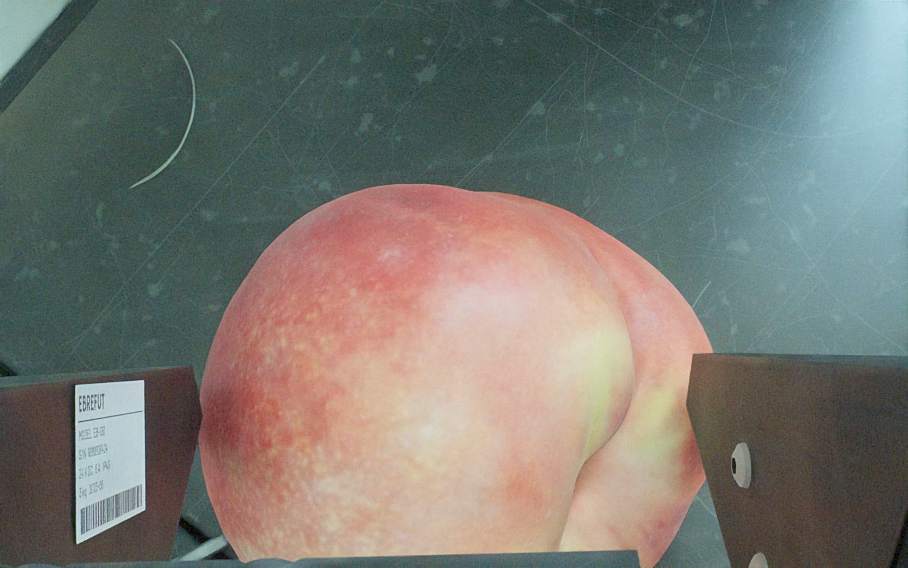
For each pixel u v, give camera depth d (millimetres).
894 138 329
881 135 329
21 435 111
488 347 168
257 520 176
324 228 185
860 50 335
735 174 331
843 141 330
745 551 157
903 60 334
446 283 171
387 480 165
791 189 329
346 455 166
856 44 336
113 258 344
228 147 348
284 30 354
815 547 127
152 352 336
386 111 345
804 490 131
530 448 169
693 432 188
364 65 349
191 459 184
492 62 345
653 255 328
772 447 143
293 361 173
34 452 114
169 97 353
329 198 341
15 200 351
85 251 345
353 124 345
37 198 350
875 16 337
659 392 193
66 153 352
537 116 340
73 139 353
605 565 80
